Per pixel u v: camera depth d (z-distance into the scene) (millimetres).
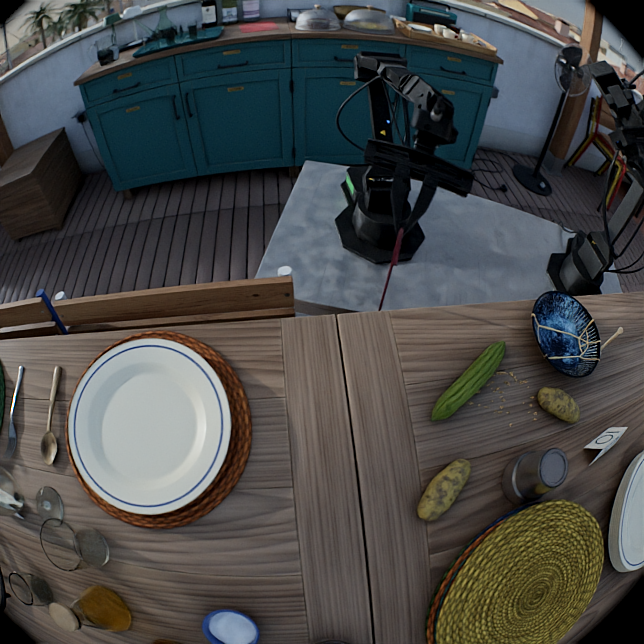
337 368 557
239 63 1285
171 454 470
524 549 350
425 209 448
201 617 351
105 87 1225
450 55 1247
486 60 1238
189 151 1656
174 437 483
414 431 503
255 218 1773
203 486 435
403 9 1371
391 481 466
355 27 1253
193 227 1752
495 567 342
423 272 812
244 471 476
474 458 477
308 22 1154
